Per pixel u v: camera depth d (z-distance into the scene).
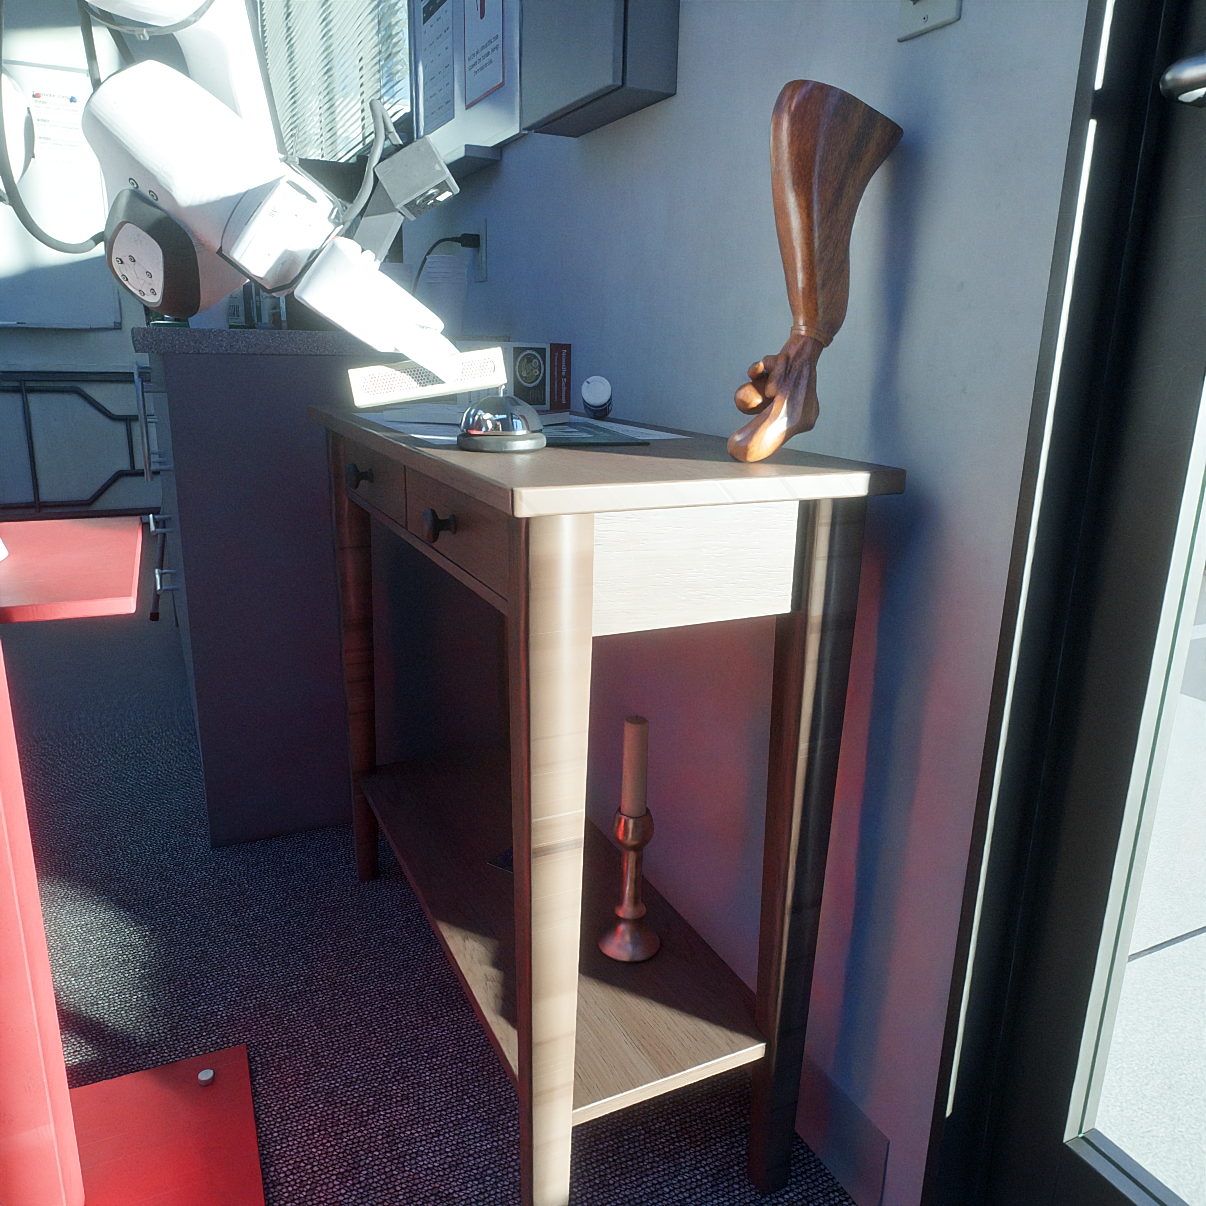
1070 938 0.826
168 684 2.500
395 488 1.134
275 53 3.598
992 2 0.742
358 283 0.634
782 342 1.022
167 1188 1.011
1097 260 0.709
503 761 1.623
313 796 1.764
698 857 1.296
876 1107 1.001
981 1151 0.921
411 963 1.404
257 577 1.622
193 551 1.566
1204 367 0.677
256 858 1.677
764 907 0.966
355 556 1.460
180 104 0.662
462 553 0.914
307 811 1.766
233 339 1.514
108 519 0.945
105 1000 1.312
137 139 0.661
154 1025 1.267
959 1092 0.899
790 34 0.963
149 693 2.434
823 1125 1.084
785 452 0.931
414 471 1.047
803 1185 1.047
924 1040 0.924
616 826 1.079
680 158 1.170
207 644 1.613
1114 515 0.750
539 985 0.819
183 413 1.509
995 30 0.742
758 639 1.116
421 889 1.240
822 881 0.941
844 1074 1.045
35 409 4.349
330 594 1.684
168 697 2.410
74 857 1.667
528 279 1.647
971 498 0.808
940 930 0.890
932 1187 0.925
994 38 0.744
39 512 4.379
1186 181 0.676
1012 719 0.798
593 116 1.287
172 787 1.933
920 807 0.899
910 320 0.852
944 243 0.808
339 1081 1.178
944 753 0.864
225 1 0.657
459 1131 1.108
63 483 4.427
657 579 0.782
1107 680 0.770
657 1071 0.938
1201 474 0.702
